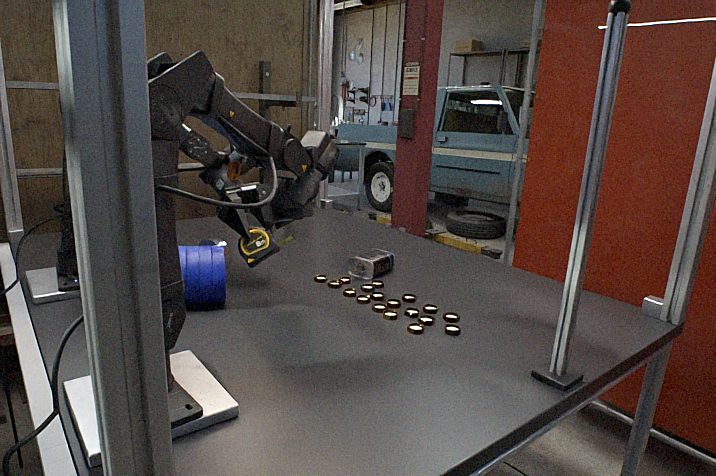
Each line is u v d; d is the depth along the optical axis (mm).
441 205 7198
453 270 1310
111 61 264
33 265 1184
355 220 1840
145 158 279
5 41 2025
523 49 7832
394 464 577
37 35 2089
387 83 11169
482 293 1151
